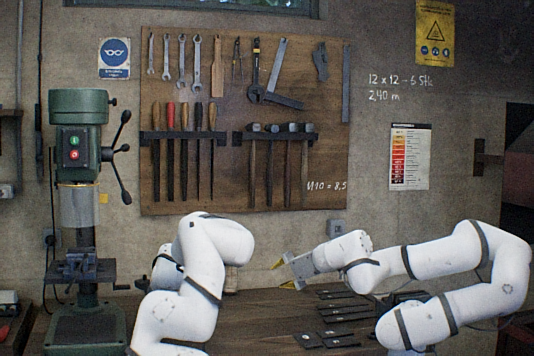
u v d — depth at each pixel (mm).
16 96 1770
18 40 1745
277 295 2046
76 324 1563
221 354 1496
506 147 2010
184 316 990
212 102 1931
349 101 2147
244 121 2029
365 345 1574
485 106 2374
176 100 1943
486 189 2429
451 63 2290
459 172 2370
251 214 2100
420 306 1149
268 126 1965
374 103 2201
